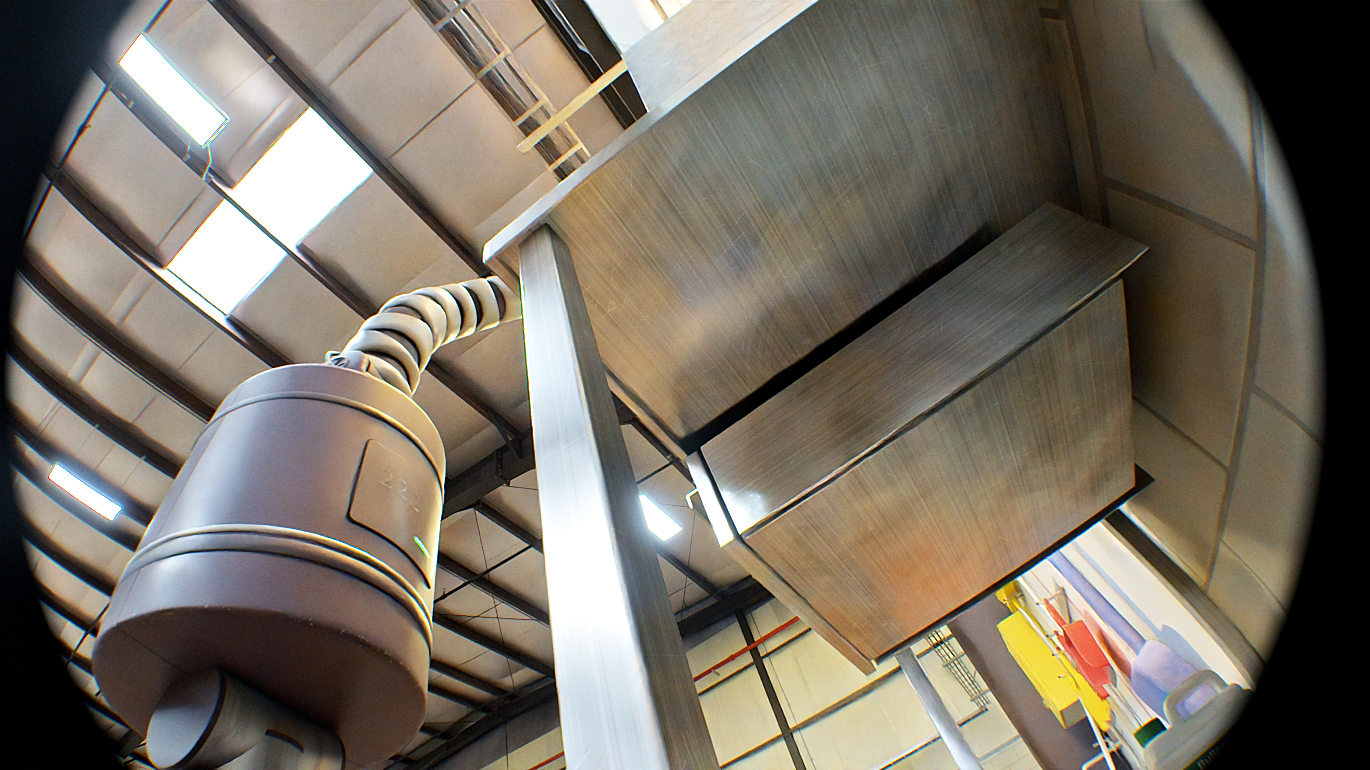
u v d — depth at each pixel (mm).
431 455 670
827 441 609
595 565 215
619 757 160
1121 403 658
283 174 6264
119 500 8625
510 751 13548
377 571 476
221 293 6971
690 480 10153
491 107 6228
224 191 6047
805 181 571
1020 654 2950
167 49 5146
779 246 604
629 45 3079
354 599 439
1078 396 626
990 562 784
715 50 594
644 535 247
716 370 674
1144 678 1157
